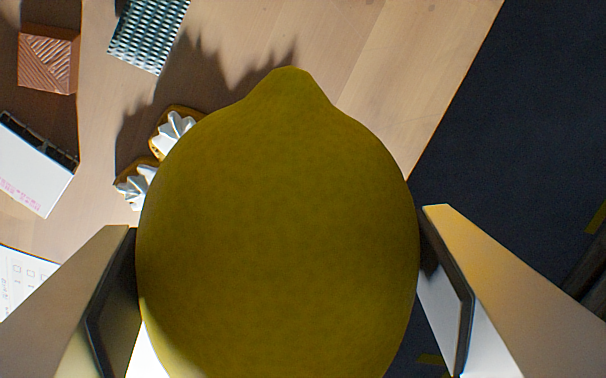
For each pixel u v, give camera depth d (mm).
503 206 1431
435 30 255
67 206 276
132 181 263
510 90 1295
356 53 256
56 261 291
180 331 80
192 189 83
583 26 1245
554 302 70
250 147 84
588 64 1287
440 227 98
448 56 260
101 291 82
